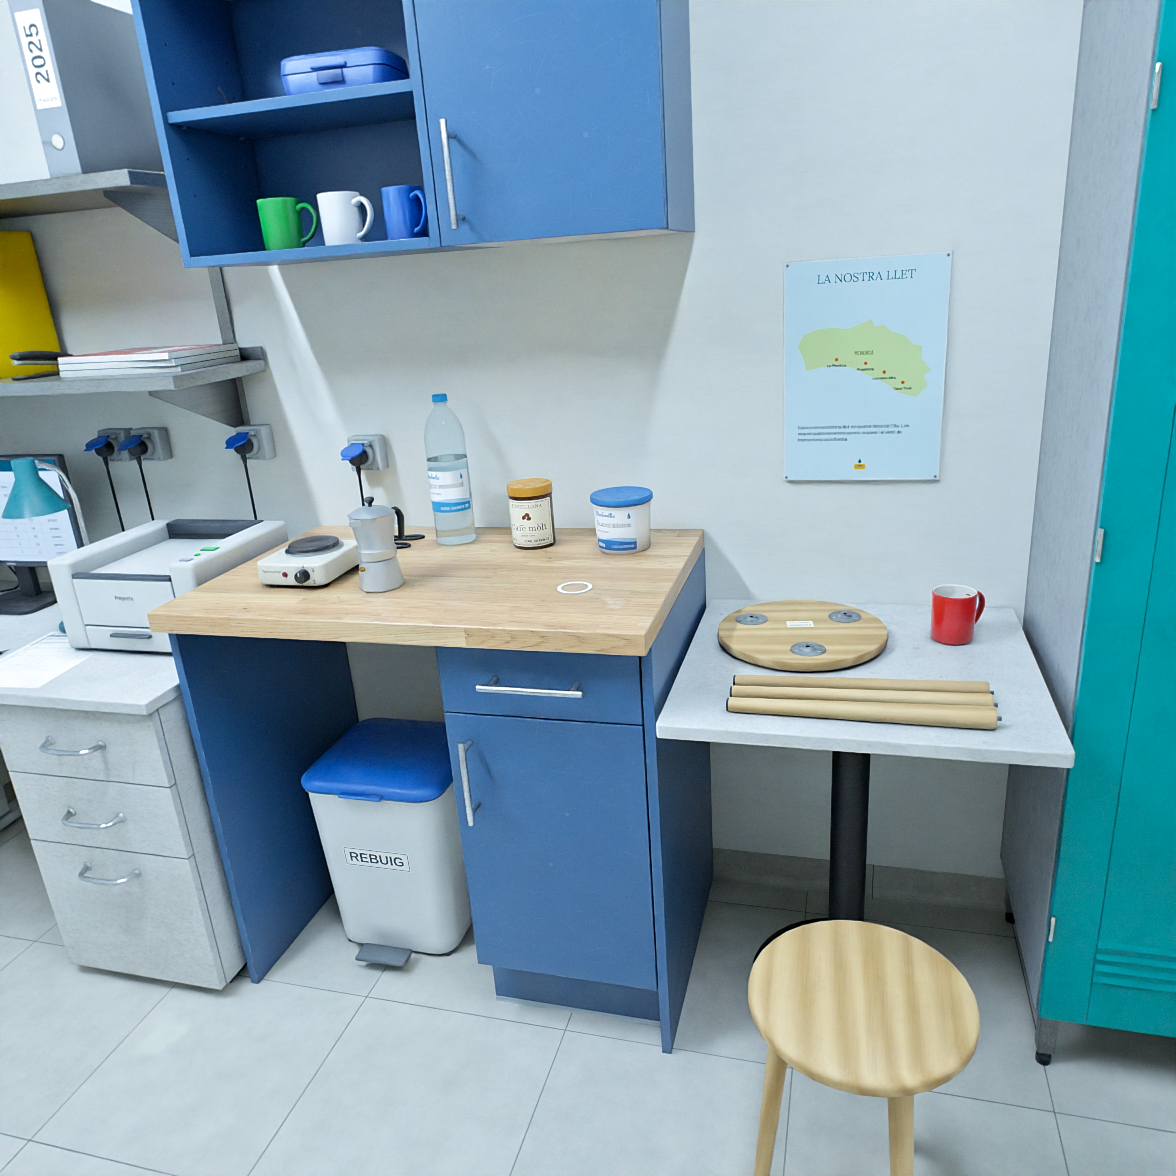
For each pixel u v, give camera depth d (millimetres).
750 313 1803
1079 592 1405
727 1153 1564
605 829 1628
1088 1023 1591
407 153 1840
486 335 1962
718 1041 1790
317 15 1796
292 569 1746
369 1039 1853
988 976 1901
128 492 2361
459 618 1551
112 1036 1907
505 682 1579
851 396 1794
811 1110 1632
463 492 1952
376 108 1681
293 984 2015
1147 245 1182
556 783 1622
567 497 2040
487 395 2008
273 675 2042
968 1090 1649
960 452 1786
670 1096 1679
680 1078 1714
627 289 1851
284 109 1631
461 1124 1652
